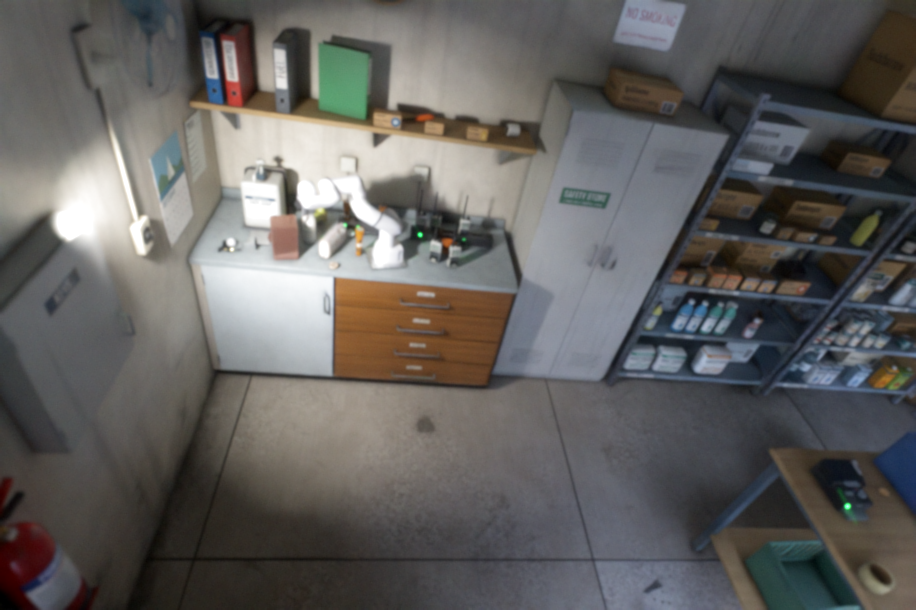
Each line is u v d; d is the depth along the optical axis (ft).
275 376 10.314
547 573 8.250
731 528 8.748
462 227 9.584
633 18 8.093
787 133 8.681
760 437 11.357
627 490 9.707
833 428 11.984
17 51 4.092
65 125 4.772
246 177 8.499
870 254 9.730
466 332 9.582
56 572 4.240
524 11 7.930
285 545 7.879
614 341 10.878
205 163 8.527
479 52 8.271
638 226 8.986
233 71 7.419
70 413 4.657
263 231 8.912
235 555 7.647
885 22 8.106
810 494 6.802
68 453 5.244
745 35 8.394
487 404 10.719
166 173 7.015
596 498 9.458
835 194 10.553
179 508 8.025
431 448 9.662
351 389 10.398
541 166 8.892
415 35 8.040
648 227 9.016
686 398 11.895
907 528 6.654
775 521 9.753
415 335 9.538
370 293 8.802
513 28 8.076
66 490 5.261
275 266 8.276
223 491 8.350
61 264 4.350
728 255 10.858
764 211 10.280
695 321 10.656
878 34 8.208
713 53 8.544
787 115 9.114
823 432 11.824
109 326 5.221
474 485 9.226
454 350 9.877
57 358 4.399
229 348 9.414
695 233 9.123
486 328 9.552
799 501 6.933
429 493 8.955
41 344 4.171
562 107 8.046
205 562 7.504
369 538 8.182
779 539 8.747
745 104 9.159
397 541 8.223
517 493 9.254
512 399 10.944
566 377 11.643
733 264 10.670
